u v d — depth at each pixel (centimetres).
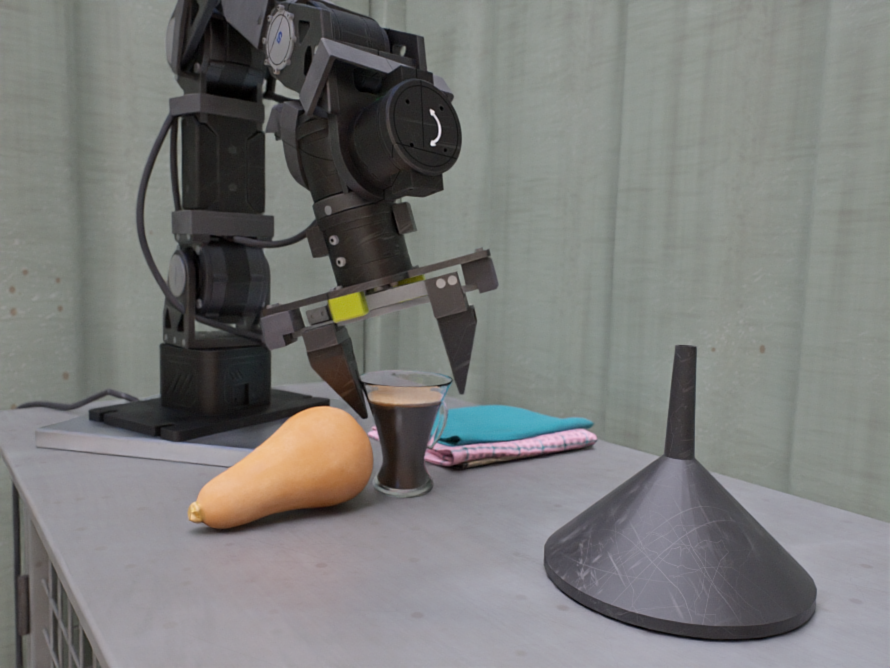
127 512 47.5
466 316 50.1
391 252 48.8
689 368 38.5
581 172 78.5
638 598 34.6
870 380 54.3
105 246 87.1
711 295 64.5
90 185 85.5
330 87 44.0
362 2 101.2
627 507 38.3
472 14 92.0
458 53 92.4
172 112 63.7
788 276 61.2
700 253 65.3
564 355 80.6
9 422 70.4
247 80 64.0
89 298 86.7
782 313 61.7
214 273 62.8
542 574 39.9
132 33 85.1
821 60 58.4
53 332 82.8
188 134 63.1
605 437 75.0
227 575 38.7
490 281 49.8
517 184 84.2
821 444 57.4
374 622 34.2
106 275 87.5
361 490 49.0
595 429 79.0
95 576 38.2
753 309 63.8
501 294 87.2
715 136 63.6
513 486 55.0
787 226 61.1
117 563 39.8
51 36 79.9
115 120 86.4
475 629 33.8
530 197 82.5
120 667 30.1
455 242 95.0
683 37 65.8
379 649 31.9
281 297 99.8
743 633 33.4
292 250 98.8
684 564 35.2
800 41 59.7
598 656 31.9
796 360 60.9
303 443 46.5
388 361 106.3
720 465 65.7
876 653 33.0
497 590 37.8
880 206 53.3
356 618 34.5
